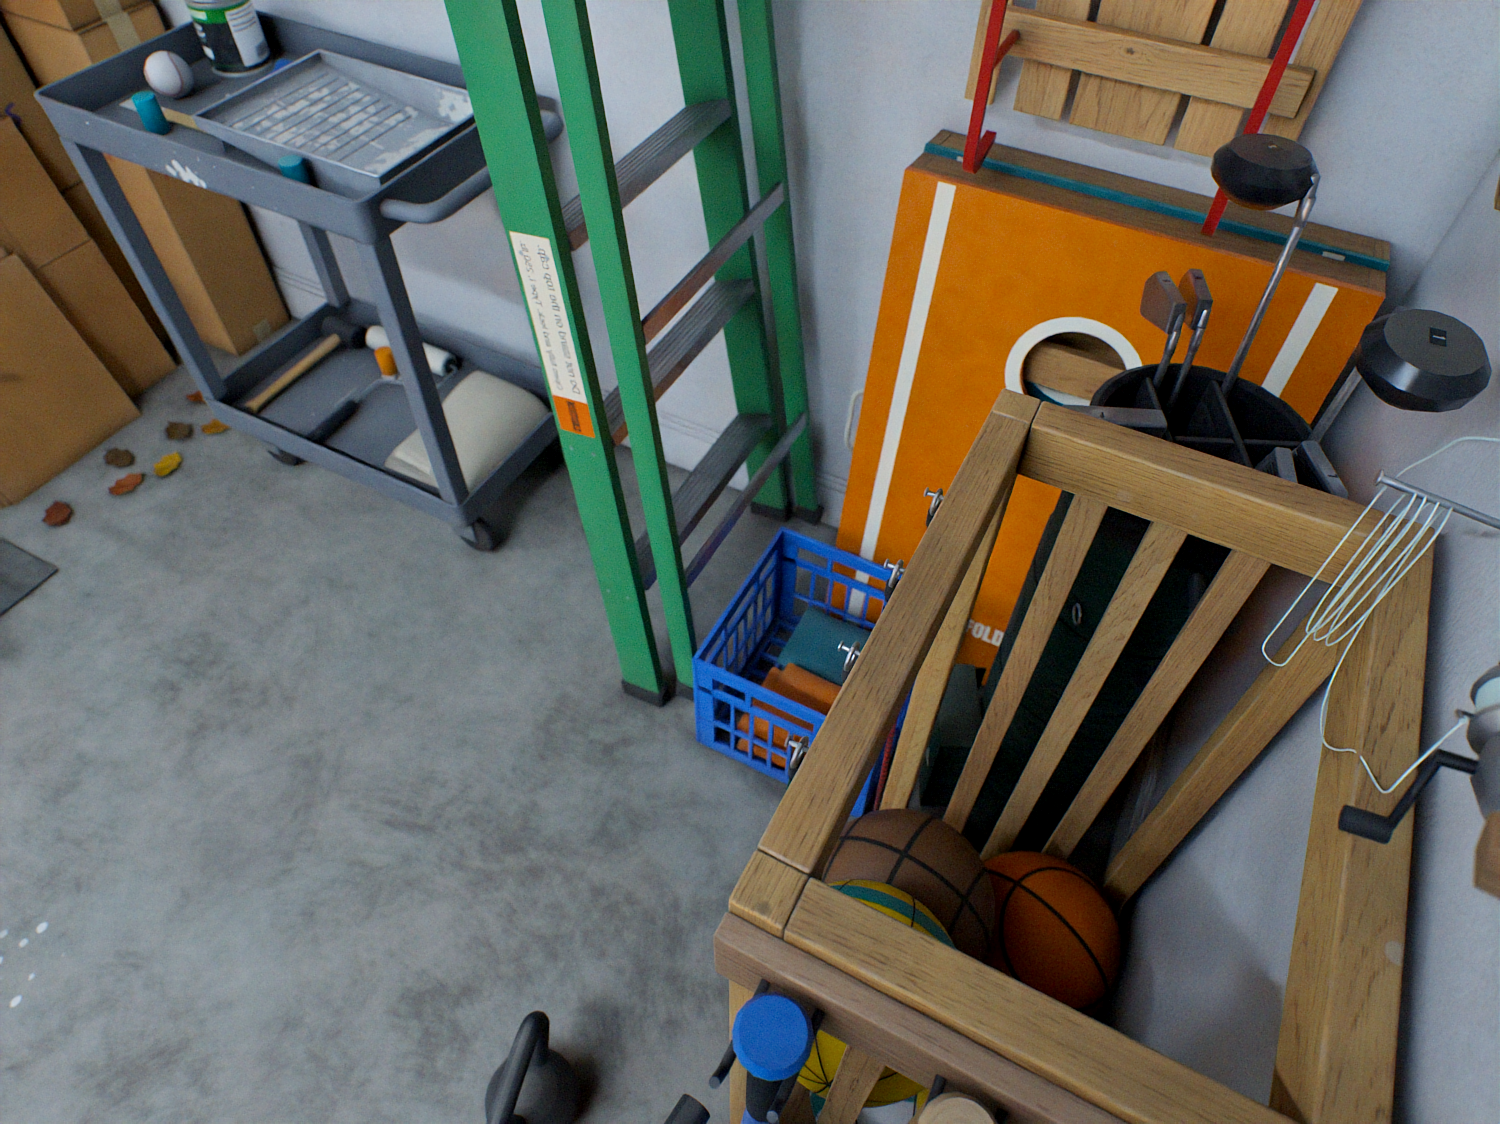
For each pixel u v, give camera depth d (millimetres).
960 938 1118
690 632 1617
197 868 1593
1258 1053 749
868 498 1684
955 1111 524
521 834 1641
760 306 1685
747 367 1792
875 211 1533
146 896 1562
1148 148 1276
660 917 1556
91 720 1767
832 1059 908
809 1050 546
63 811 1653
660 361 1497
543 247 1157
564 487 2167
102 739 1742
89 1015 1447
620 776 1714
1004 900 1254
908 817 1202
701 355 1947
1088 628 1149
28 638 1880
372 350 2250
